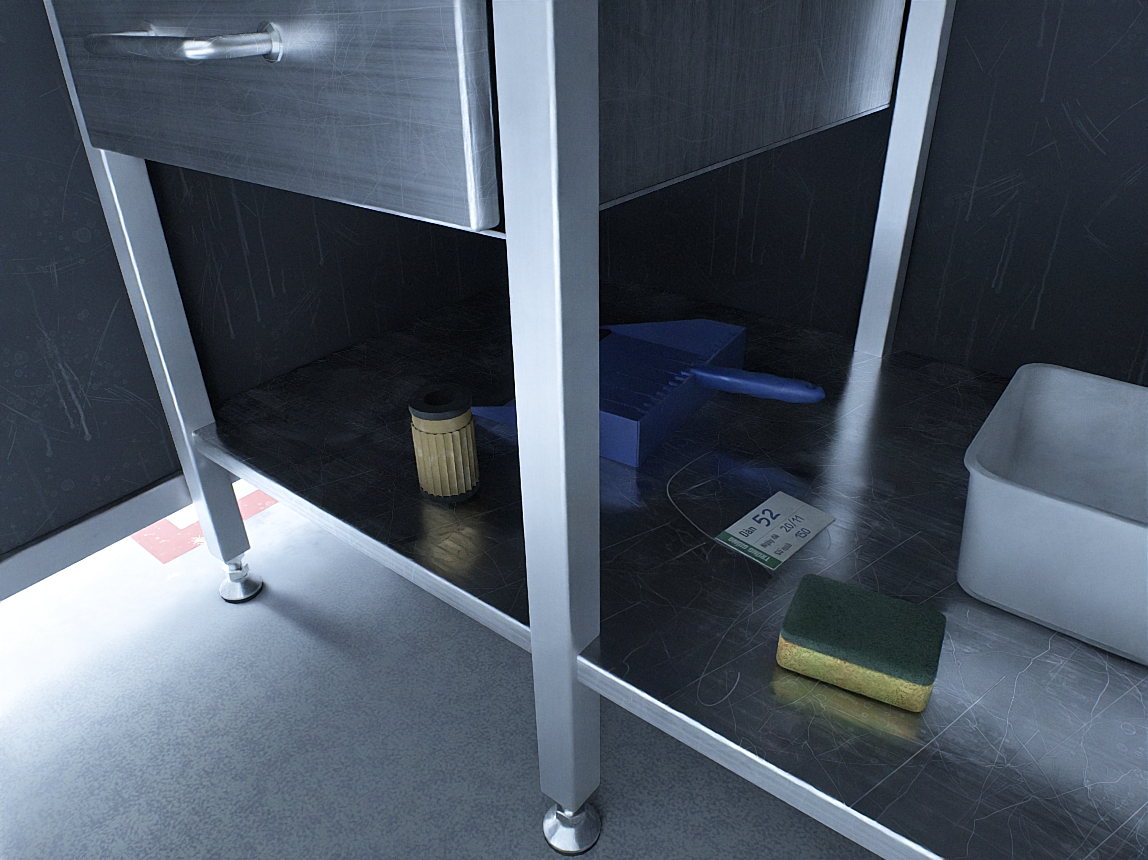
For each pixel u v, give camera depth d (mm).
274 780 697
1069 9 706
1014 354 864
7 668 811
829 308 980
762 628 543
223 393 859
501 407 782
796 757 454
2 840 643
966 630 537
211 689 788
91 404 748
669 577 590
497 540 631
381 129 404
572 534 471
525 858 634
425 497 682
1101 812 416
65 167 668
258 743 732
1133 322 779
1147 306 765
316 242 894
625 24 425
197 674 805
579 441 446
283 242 861
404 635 852
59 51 617
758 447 746
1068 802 423
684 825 657
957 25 768
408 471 719
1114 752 449
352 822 662
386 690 786
